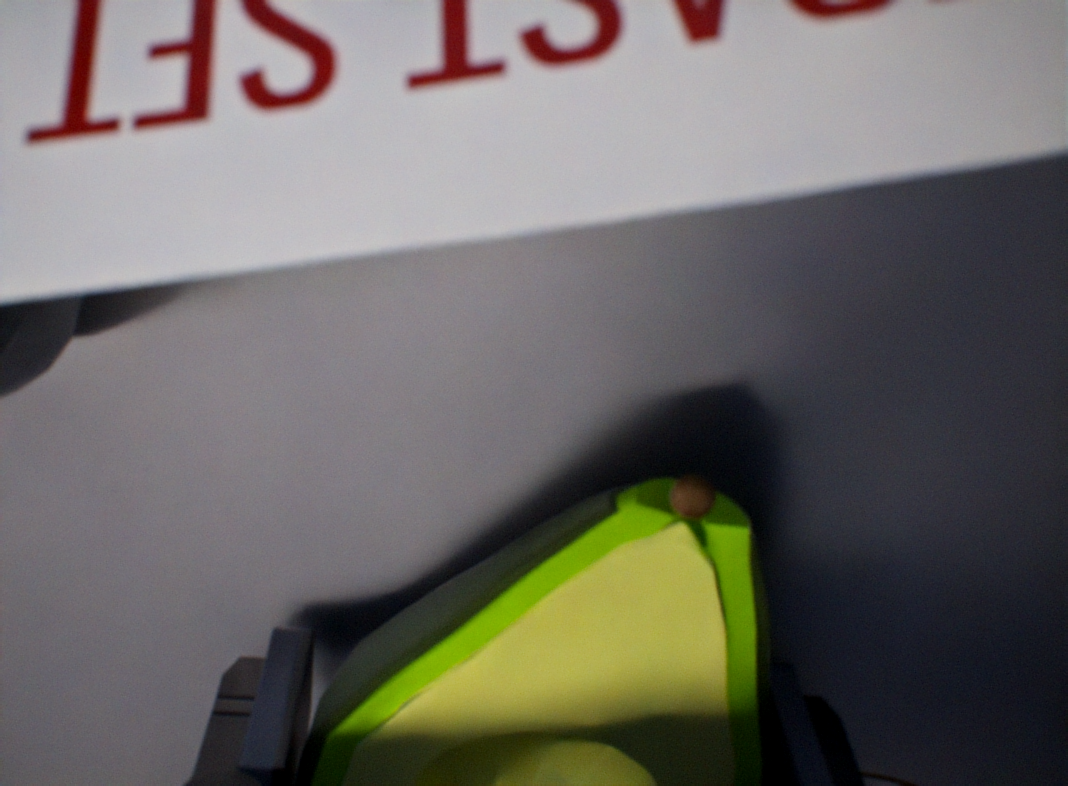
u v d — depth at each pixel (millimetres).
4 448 214
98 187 114
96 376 203
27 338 170
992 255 184
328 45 116
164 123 115
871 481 213
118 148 115
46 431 211
